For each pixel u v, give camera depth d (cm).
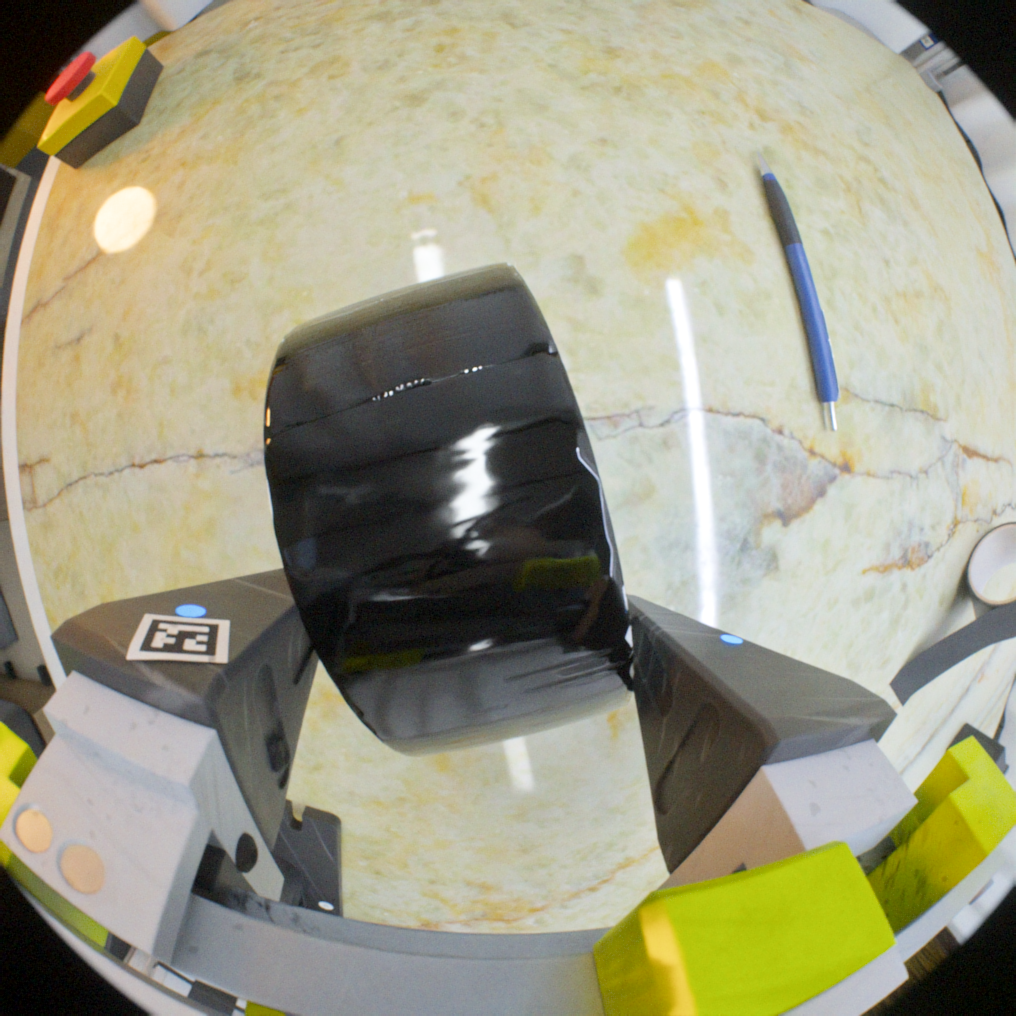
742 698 5.2
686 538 18.7
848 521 19.2
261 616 5.7
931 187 16.9
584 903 21.6
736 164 16.6
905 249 17.5
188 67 13.3
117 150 13.9
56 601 17.3
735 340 17.8
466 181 16.3
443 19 14.6
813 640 19.9
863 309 17.9
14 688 50.9
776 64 15.5
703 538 18.7
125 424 16.6
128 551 17.4
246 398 17.0
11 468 16.3
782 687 5.5
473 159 16.2
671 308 17.5
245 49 13.7
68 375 15.9
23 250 14.1
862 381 18.3
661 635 7.8
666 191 16.7
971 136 15.4
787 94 15.9
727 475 18.5
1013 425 19.5
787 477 18.7
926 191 16.9
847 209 17.1
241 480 17.4
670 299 17.4
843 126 16.2
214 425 17.0
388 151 15.9
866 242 17.4
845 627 19.9
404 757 19.3
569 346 17.5
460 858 20.4
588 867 21.0
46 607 17.3
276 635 5.5
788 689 5.5
